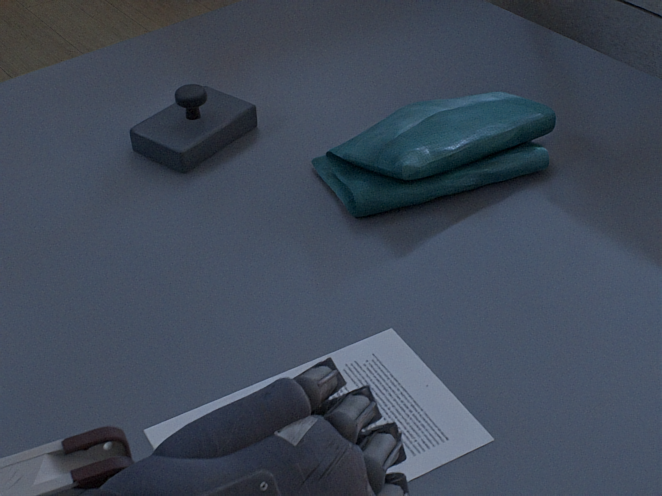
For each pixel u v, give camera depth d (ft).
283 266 2.366
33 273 2.369
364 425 1.433
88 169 2.707
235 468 1.235
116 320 2.234
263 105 2.947
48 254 2.424
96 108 2.958
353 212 2.510
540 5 4.065
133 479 1.203
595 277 2.306
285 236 2.456
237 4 3.485
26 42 8.687
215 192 2.608
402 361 2.109
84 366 2.124
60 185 2.651
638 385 2.041
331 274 2.339
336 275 2.335
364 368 2.096
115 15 9.058
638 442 1.925
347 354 2.129
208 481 1.213
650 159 2.676
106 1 9.293
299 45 3.235
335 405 1.398
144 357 2.140
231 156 2.739
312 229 2.475
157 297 2.291
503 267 2.342
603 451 1.911
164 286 2.320
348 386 2.057
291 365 2.111
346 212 2.526
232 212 2.538
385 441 1.447
